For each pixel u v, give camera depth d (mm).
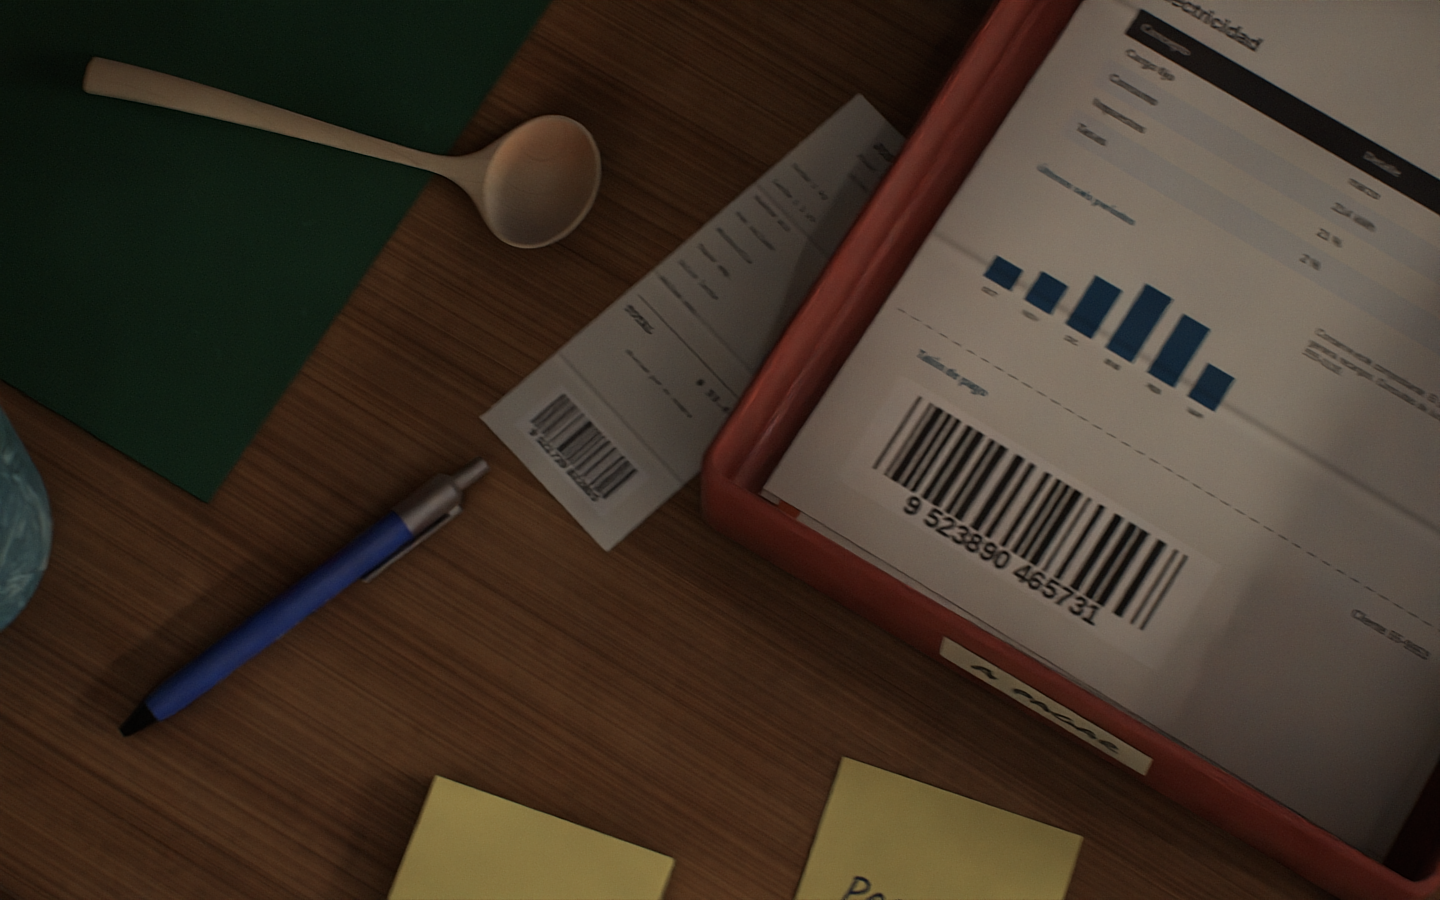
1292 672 1105
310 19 1169
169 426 1128
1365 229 1148
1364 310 1140
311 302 1141
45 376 1133
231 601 1114
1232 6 1170
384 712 1104
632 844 1085
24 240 1146
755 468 1124
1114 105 1159
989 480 1122
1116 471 1124
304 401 1133
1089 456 1125
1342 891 1078
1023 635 1108
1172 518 1119
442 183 1155
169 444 1127
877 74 1168
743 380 1137
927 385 1131
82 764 1098
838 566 1076
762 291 1146
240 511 1122
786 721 1105
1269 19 1169
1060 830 1096
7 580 1083
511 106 1163
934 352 1134
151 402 1131
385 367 1137
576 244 1150
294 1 1171
